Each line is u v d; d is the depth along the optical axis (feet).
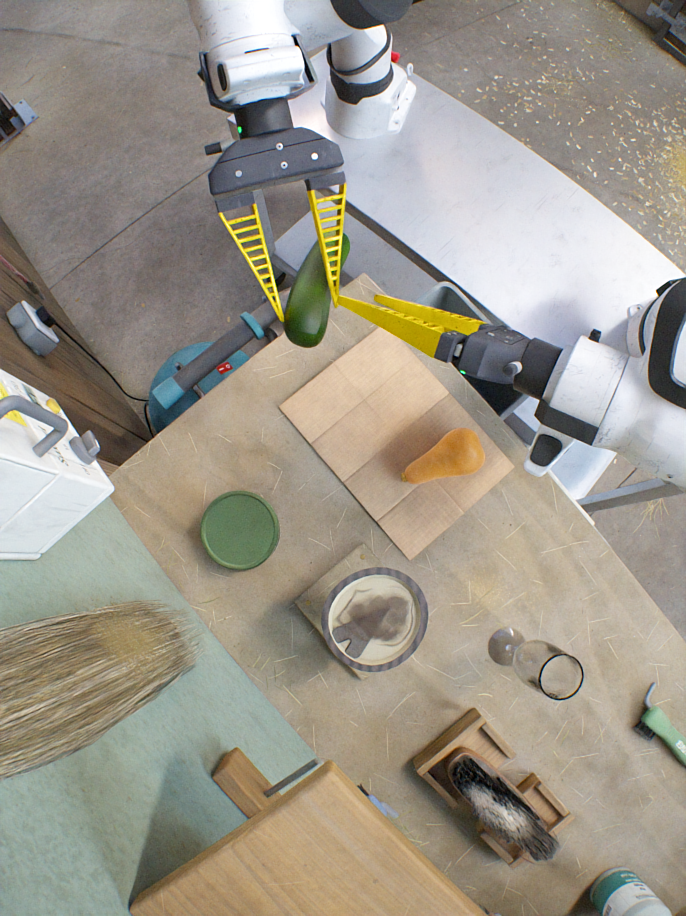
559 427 1.455
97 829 0.870
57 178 6.168
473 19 6.725
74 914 0.652
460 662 2.458
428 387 2.670
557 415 1.448
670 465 1.341
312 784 0.800
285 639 2.472
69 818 0.831
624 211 6.125
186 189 6.109
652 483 3.306
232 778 1.410
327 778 0.799
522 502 2.590
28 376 2.849
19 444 1.048
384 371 2.682
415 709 2.418
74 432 1.495
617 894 2.038
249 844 0.776
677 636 2.474
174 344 5.753
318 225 1.646
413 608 1.999
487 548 2.551
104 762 1.062
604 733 2.391
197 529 2.556
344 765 2.369
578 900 2.226
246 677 2.404
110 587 1.825
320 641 2.472
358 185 3.259
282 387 2.678
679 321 1.212
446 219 3.220
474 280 3.147
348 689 2.433
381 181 3.266
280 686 2.433
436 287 2.973
